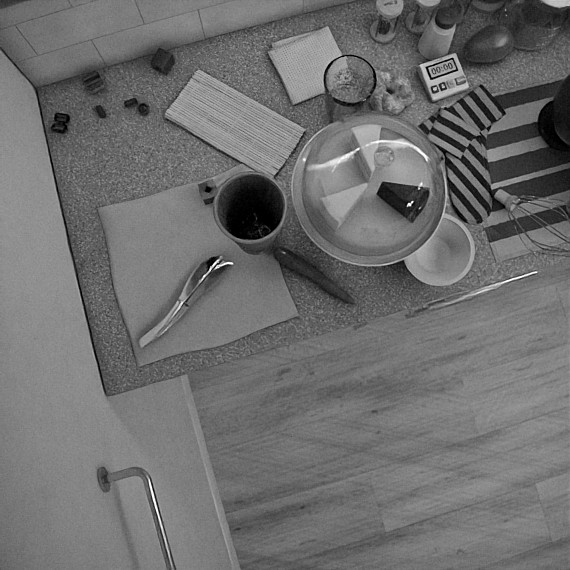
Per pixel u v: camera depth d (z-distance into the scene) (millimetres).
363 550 1858
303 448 1903
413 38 1138
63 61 1067
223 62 1130
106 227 1081
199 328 1055
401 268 1073
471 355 1945
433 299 1065
